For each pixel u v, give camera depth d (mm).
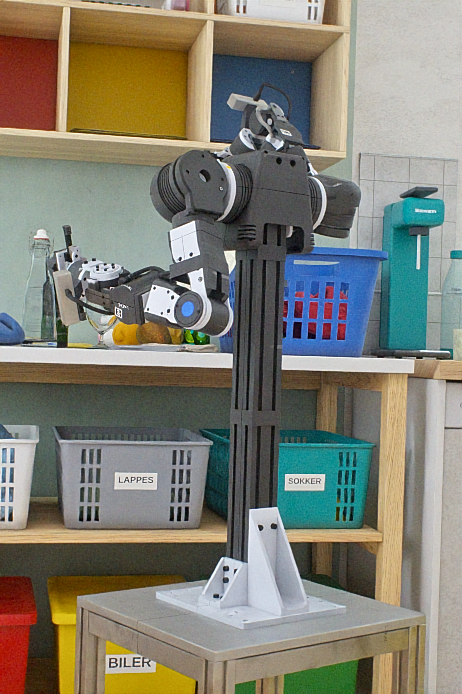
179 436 2706
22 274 2773
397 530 2375
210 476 2618
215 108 2859
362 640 1753
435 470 2361
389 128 2968
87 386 2807
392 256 2829
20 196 2771
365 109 2954
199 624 1725
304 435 2776
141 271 1806
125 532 2277
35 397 2780
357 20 2949
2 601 2372
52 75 2774
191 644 1617
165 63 2832
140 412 2834
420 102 2985
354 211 1953
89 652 1864
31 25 2654
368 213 2947
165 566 2849
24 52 2760
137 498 2310
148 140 2535
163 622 1730
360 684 2802
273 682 2114
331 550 2881
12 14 2570
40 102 2768
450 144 3003
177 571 2855
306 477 2380
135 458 2302
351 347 2443
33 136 2484
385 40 2965
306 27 2610
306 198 1850
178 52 2839
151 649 1705
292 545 2917
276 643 1641
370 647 1765
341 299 2421
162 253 2844
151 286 1761
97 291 1796
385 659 2370
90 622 1855
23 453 2252
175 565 2854
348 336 2436
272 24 2593
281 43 2740
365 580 2790
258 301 1829
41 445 2784
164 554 2848
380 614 1830
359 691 2808
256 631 1693
